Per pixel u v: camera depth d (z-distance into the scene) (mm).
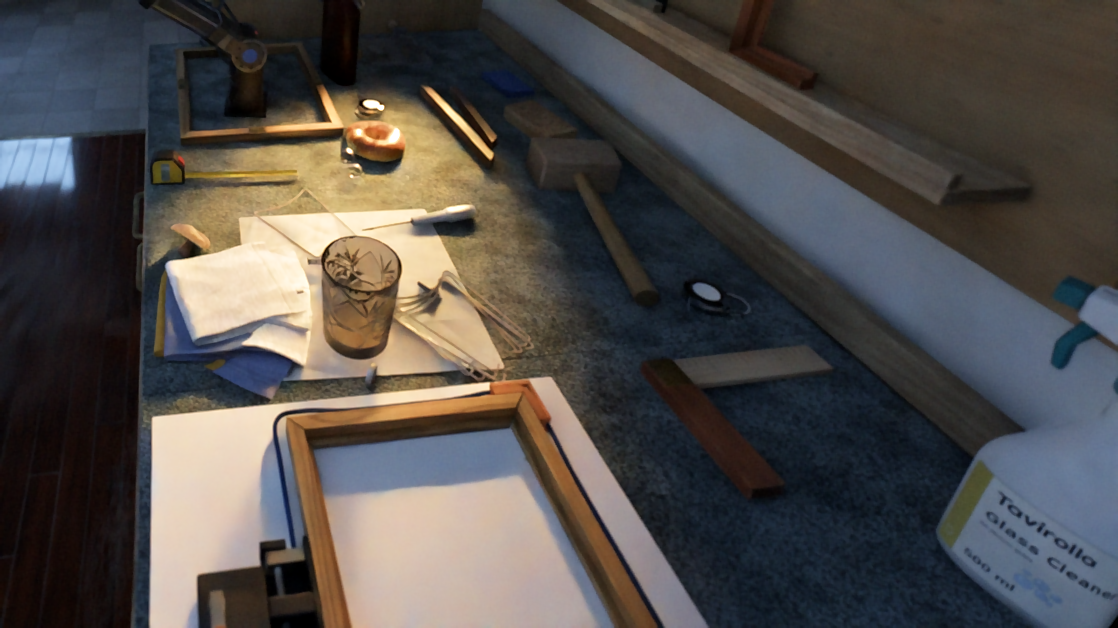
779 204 877
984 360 672
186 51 1459
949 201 610
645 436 661
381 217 965
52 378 1713
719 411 669
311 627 513
